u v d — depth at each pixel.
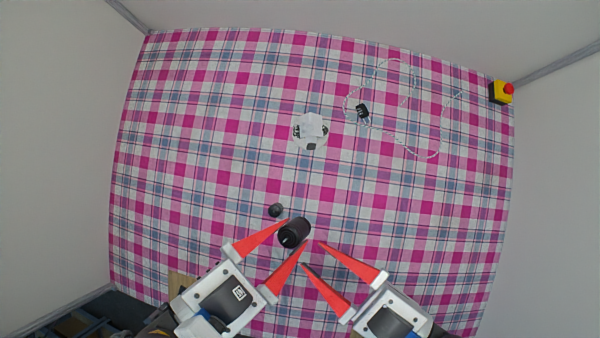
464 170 0.627
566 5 0.260
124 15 0.513
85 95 0.465
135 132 0.633
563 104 0.422
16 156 0.287
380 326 0.213
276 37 0.646
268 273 0.614
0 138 0.248
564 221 0.393
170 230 0.619
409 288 0.611
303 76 0.639
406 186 0.625
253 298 0.215
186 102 0.637
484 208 0.621
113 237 0.617
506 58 0.515
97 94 0.509
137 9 0.514
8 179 0.271
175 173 0.627
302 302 0.610
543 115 0.499
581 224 0.341
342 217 0.621
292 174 0.627
